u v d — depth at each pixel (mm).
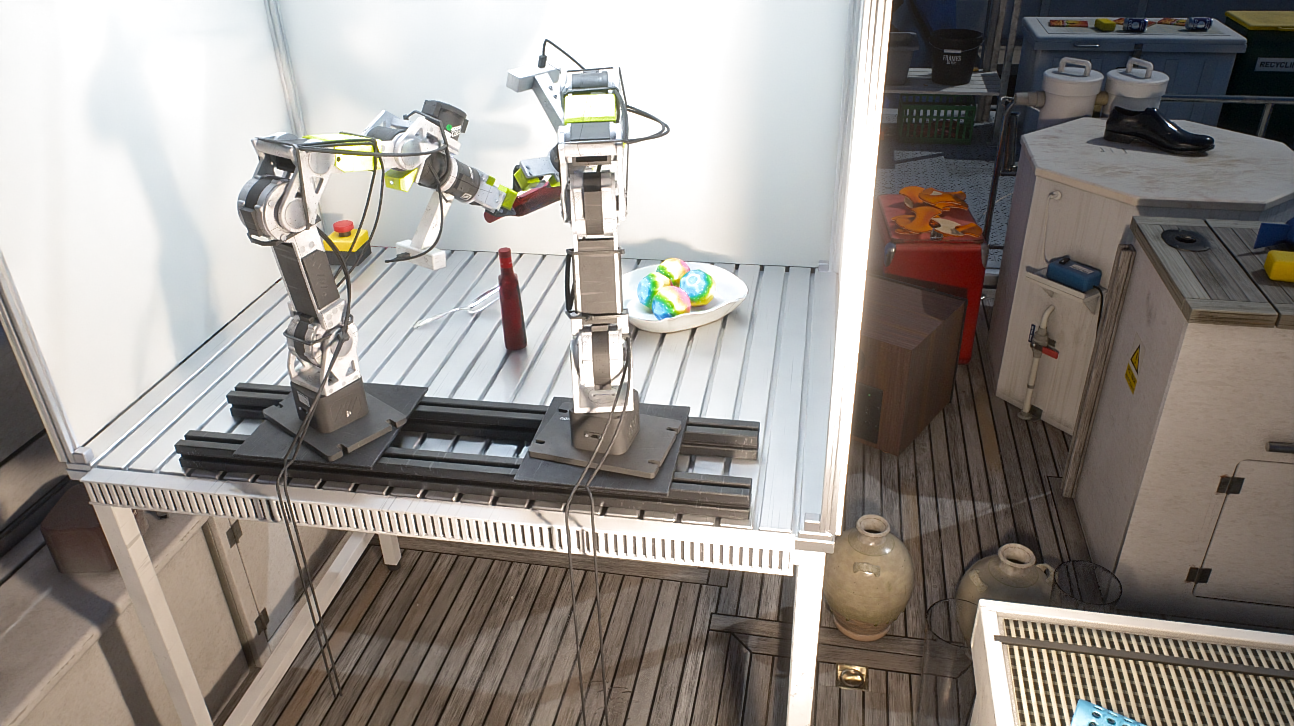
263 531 2168
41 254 1323
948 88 5316
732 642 2239
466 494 1294
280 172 1896
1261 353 1912
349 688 2151
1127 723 1083
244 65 1755
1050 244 2780
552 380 1554
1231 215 2491
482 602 2374
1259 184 2561
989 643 1276
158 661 1602
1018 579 2025
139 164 1502
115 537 1463
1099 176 2649
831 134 1757
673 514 1245
